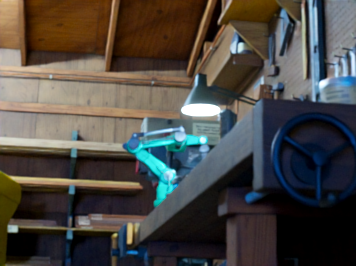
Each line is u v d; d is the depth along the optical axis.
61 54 5.669
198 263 3.690
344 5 2.520
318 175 1.112
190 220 2.160
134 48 5.651
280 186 1.102
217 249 2.865
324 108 1.187
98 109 5.591
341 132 1.181
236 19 3.491
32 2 5.104
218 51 4.823
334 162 1.167
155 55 5.745
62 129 5.527
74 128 5.544
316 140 1.171
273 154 1.107
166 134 3.741
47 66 5.627
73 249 5.324
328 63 2.527
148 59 5.775
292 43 3.109
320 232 2.437
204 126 3.838
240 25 3.495
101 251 5.353
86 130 5.555
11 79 5.556
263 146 1.154
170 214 2.114
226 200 1.525
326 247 2.628
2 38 5.485
